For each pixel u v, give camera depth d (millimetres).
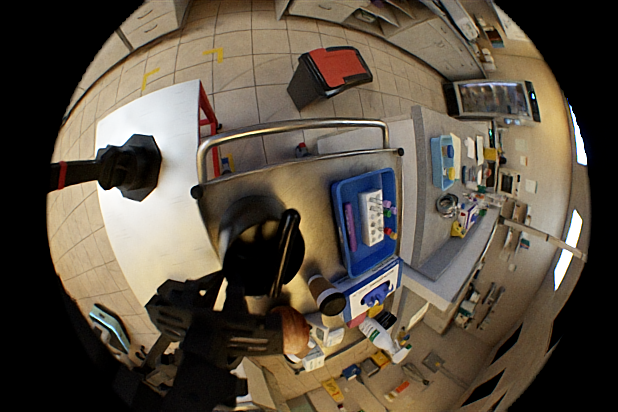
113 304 565
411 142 488
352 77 678
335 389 2258
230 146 959
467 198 702
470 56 827
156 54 407
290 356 406
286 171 324
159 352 228
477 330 2333
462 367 1774
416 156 490
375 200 395
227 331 107
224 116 883
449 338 2784
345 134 802
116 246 278
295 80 817
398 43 1108
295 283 399
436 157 451
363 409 1772
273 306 388
